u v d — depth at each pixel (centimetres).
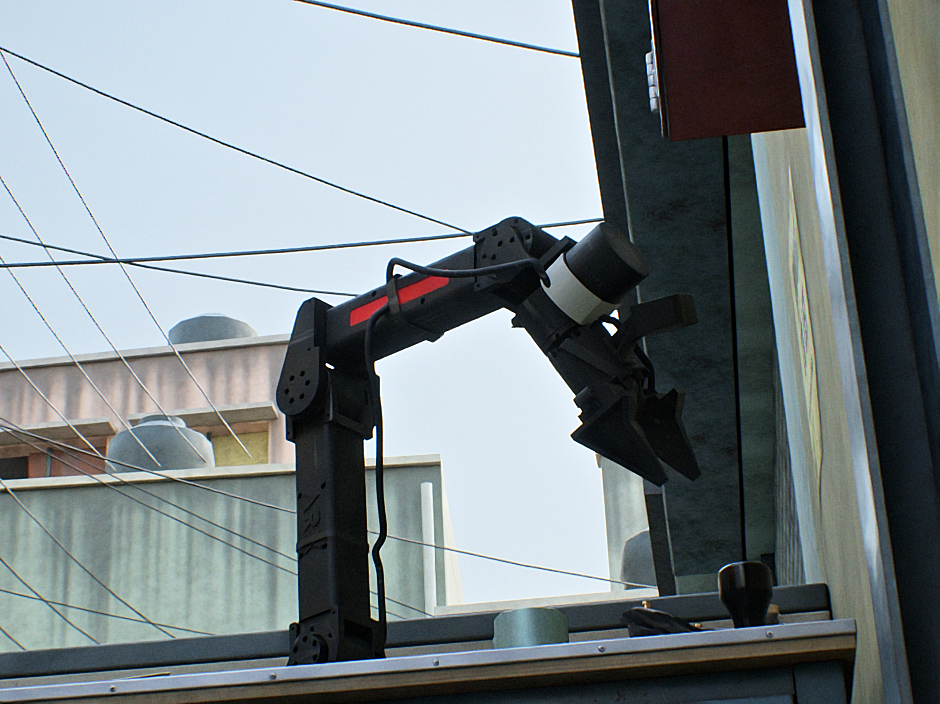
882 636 76.7
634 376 181.7
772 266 260.1
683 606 210.1
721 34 142.5
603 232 181.2
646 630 155.6
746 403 507.6
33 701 156.0
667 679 153.1
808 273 193.9
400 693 154.3
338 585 189.0
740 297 461.7
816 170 86.9
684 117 151.1
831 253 83.4
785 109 150.7
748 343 480.6
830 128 82.7
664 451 185.6
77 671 215.4
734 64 145.6
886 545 74.3
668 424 185.7
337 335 199.8
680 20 140.9
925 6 94.7
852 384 79.4
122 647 215.8
